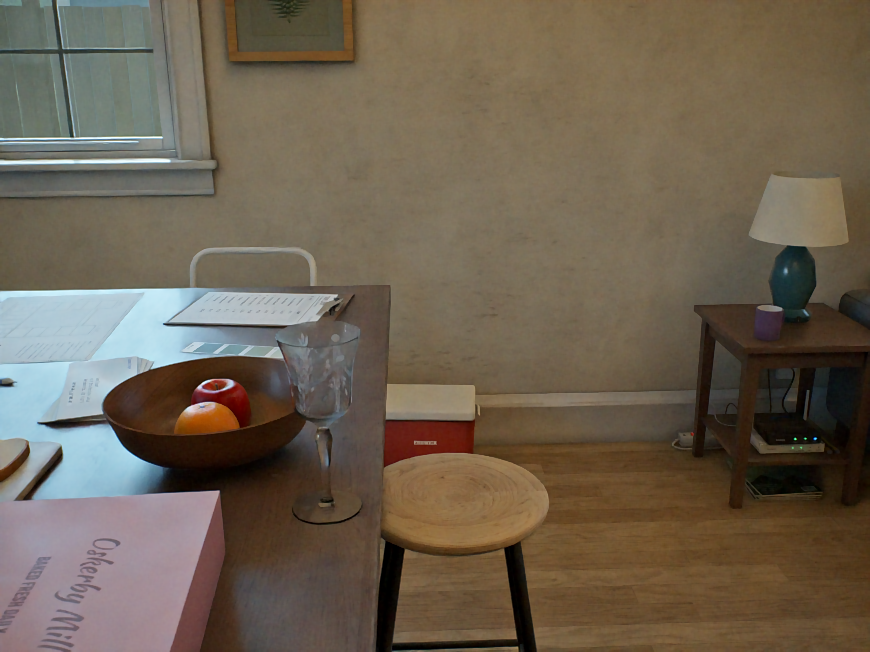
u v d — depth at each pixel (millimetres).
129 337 1528
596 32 2781
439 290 3022
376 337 1517
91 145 2905
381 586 1688
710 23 2787
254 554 854
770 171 2941
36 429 1149
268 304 1713
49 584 689
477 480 1541
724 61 2825
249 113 2814
